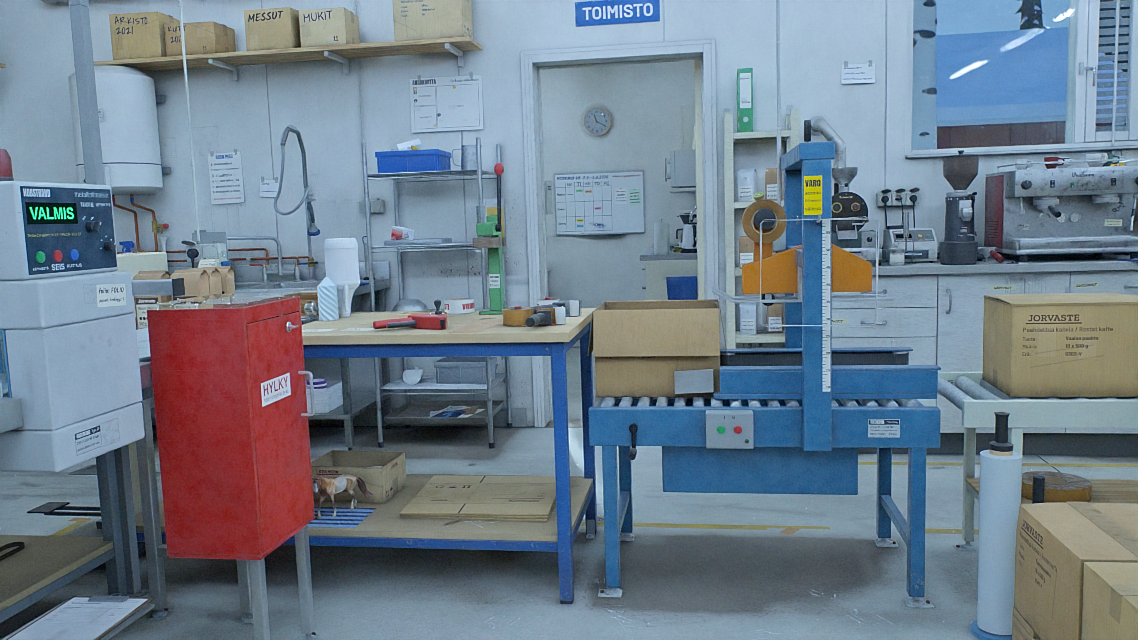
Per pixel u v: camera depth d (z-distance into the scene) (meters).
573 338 2.939
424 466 4.460
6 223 1.812
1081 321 2.664
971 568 2.987
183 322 2.248
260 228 5.354
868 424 2.670
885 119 4.748
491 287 3.266
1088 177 4.133
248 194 5.340
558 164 8.235
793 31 4.762
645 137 8.086
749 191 4.688
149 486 2.758
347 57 5.082
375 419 5.377
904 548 3.182
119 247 5.510
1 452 1.877
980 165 4.697
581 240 8.285
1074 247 4.146
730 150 4.593
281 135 4.938
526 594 2.899
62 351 1.880
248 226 5.364
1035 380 2.705
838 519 3.501
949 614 2.657
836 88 4.762
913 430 2.653
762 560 3.116
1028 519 2.257
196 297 2.956
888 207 4.792
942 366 4.254
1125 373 2.660
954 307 4.214
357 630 2.682
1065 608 2.036
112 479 2.878
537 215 5.077
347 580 3.062
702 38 4.838
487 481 3.332
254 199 5.338
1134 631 1.720
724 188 4.912
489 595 2.901
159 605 2.801
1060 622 2.064
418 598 2.896
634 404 3.292
